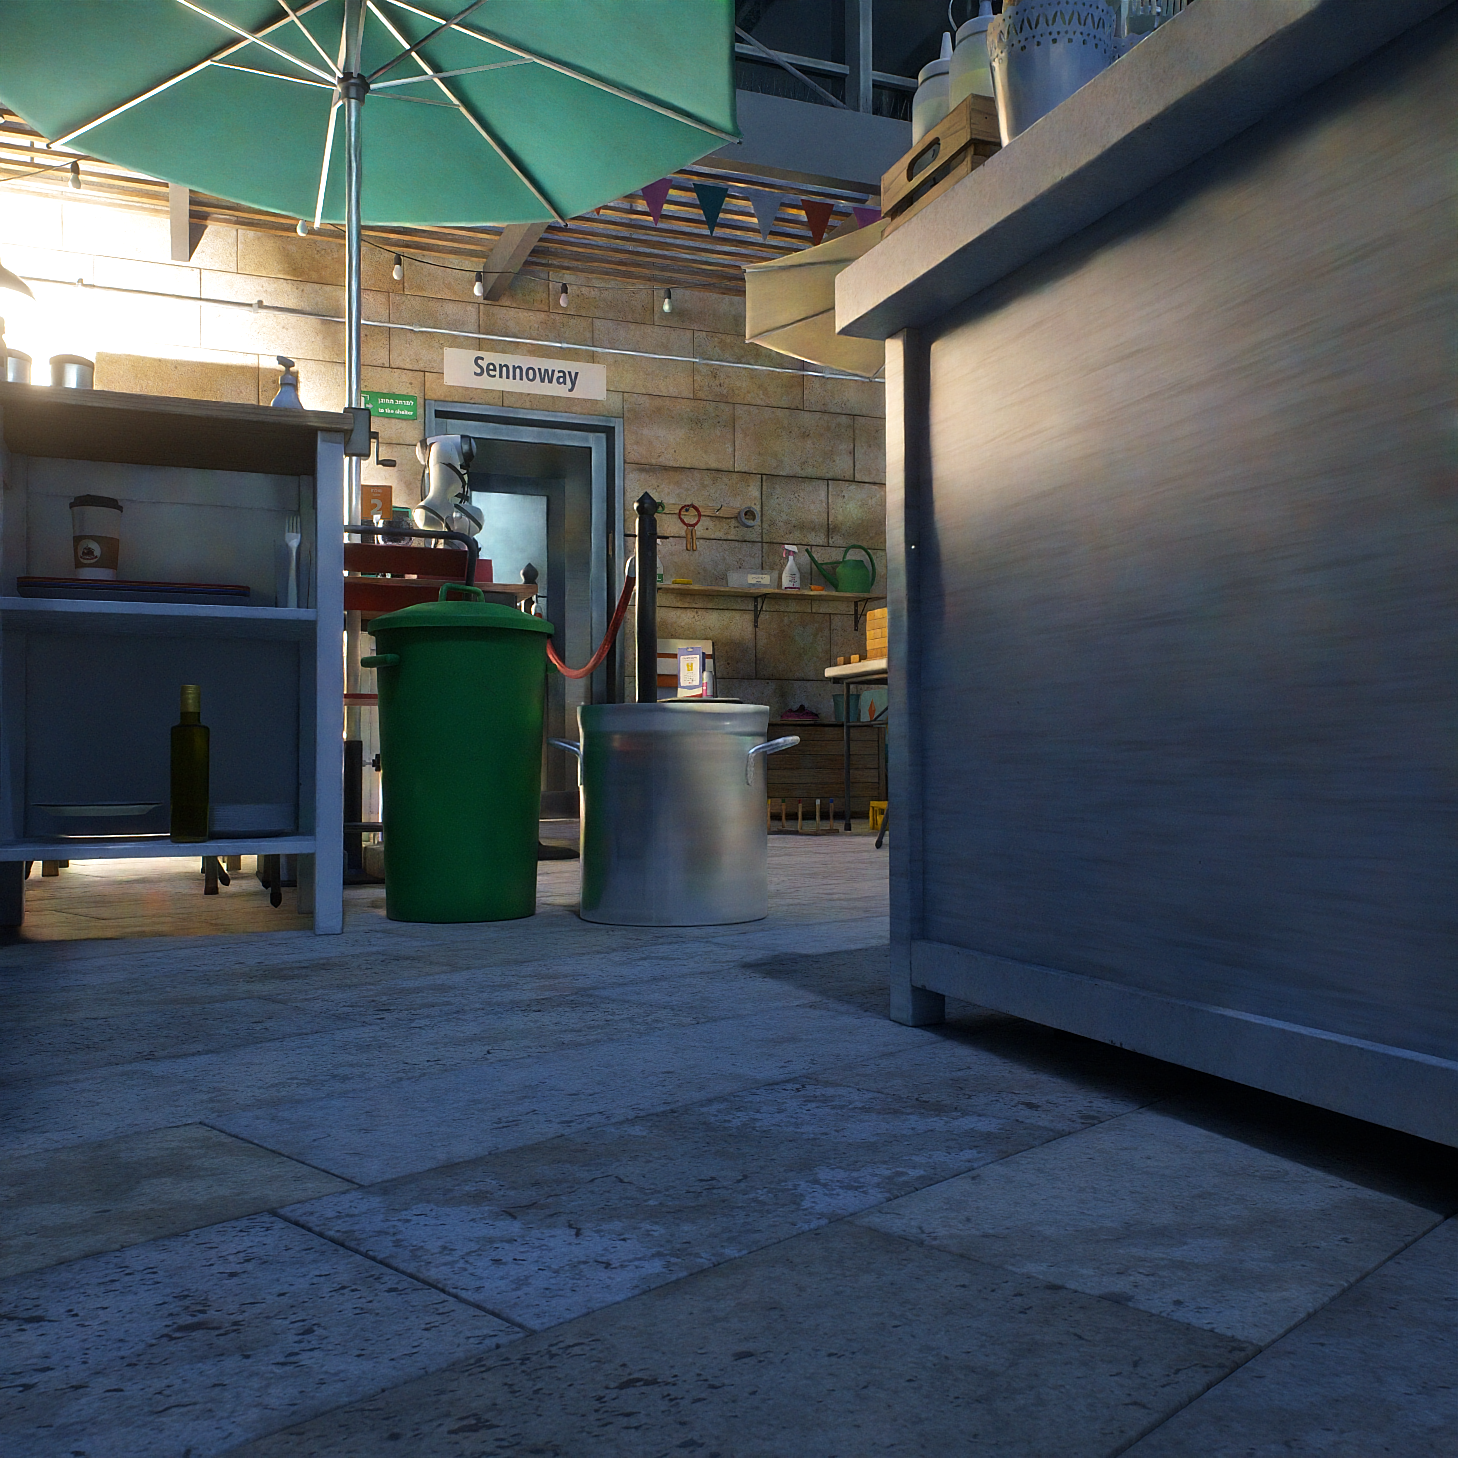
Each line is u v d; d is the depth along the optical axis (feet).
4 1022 5.104
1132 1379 2.085
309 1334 2.266
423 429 23.890
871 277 4.788
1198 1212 2.860
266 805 8.100
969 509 4.646
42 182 20.983
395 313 23.770
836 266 17.450
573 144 13.811
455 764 8.233
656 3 11.244
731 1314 2.331
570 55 12.452
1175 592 3.676
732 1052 4.467
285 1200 2.967
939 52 28.759
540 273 24.738
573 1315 2.335
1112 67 3.552
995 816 4.483
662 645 25.033
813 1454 1.860
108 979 6.131
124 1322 2.326
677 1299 2.397
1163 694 3.718
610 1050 4.508
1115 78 3.540
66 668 8.477
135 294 22.181
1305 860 3.247
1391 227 3.035
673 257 24.102
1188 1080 4.055
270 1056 4.456
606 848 8.152
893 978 5.000
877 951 6.908
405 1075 4.164
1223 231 3.522
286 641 8.952
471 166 14.389
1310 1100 3.162
